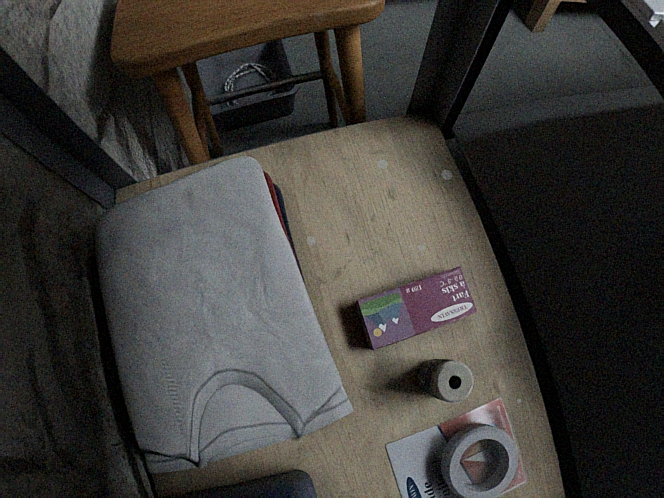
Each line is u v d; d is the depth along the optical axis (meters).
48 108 0.258
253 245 0.312
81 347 0.279
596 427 0.547
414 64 1.125
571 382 0.581
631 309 0.619
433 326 0.325
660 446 0.513
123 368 0.280
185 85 0.956
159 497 0.297
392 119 0.429
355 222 0.386
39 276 0.247
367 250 0.376
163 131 0.677
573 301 0.633
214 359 0.288
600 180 0.719
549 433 0.306
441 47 0.330
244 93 0.770
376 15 0.353
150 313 0.299
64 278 0.282
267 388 0.280
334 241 0.380
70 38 0.347
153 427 0.266
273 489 0.257
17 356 0.198
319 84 1.101
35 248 0.249
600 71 1.133
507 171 0.729
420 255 0.373
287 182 0.404
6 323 0.197
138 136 0.538
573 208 0.697
